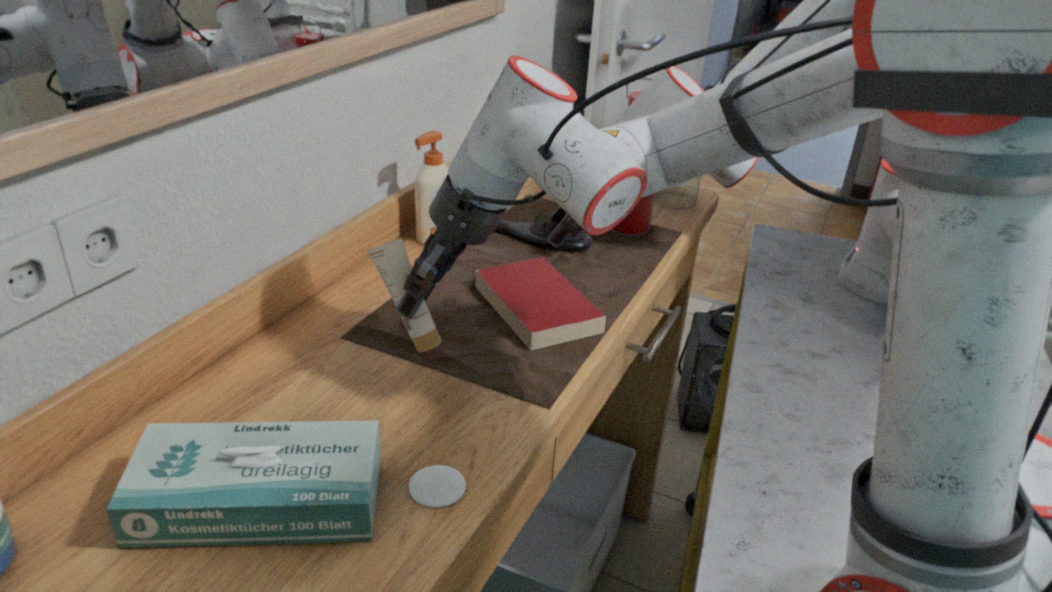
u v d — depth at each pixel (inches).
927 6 15.99
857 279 51.75
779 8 211.92
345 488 27.91
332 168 43.78
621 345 46.20
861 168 144.52
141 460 28.54
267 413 34.28
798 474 36.67
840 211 141.96
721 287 115.20
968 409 18.82
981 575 20.03
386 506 29.98
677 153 29.93
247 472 28.32
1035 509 22.09
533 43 62.86
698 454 83.47
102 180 30.77
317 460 29.05
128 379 32.81
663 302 54.13
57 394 30.34
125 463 31.17
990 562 19.89
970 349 18.28
